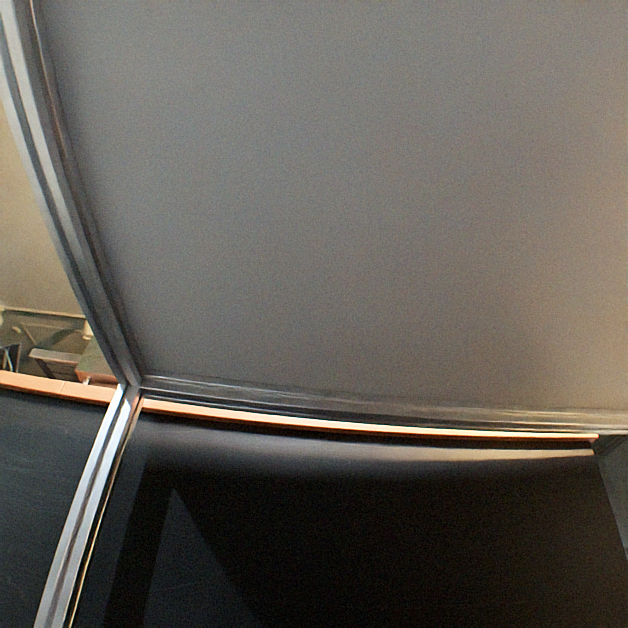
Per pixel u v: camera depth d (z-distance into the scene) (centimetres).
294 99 38.2
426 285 57.3
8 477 68.7
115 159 43.1
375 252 53.1
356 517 74.9
